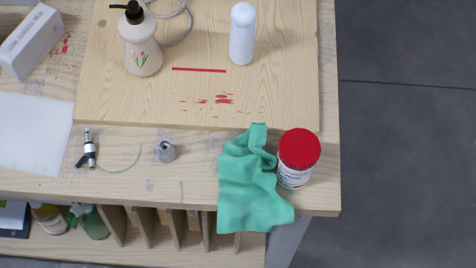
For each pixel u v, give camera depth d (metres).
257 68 1.105
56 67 1.117
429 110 2.102
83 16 1.169
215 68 1.102
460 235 1.906
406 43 2.222
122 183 1.022
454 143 2.049
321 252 1.874
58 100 1.086
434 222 1.924
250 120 1.059
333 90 1.112
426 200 1.956
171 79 1.090
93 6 1.180
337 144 1.065
